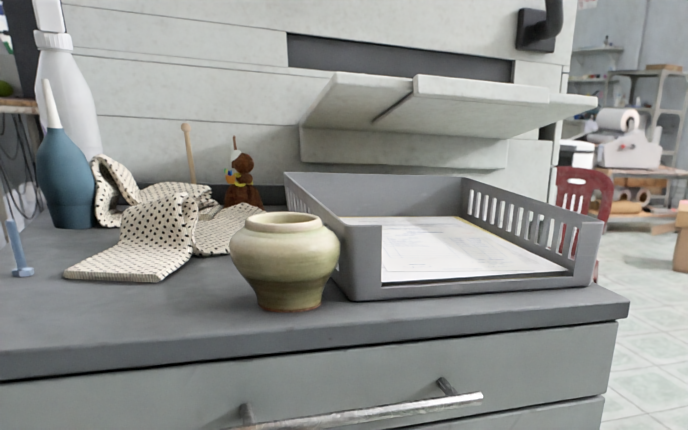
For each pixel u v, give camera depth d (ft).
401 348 1.551
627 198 16.054
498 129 3.036
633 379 6.782
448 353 1.621
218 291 1.593
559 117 2.779
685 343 8.031
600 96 23.946
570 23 3.282
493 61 3.229
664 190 21.306
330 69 2.903
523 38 3.139
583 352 1.835
